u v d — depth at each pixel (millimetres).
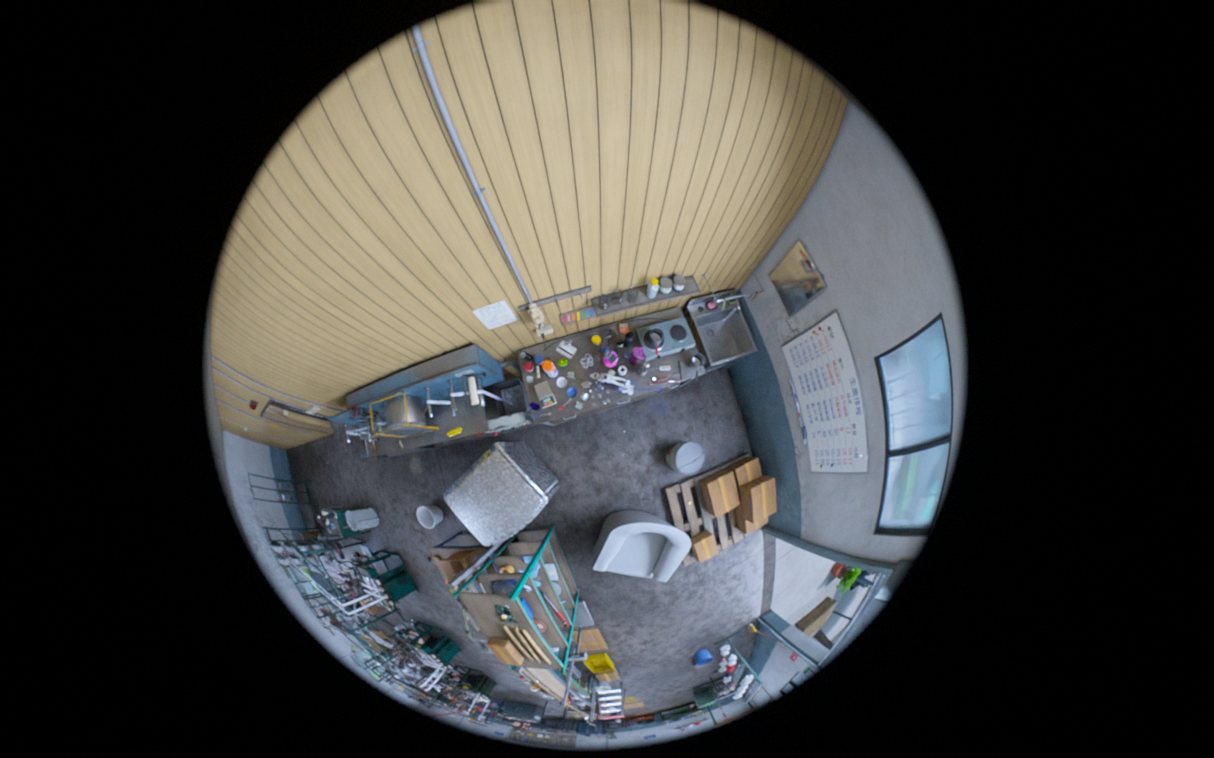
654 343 2122
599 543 2325
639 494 2746
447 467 2903
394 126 318
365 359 1535
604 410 2833
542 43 200
